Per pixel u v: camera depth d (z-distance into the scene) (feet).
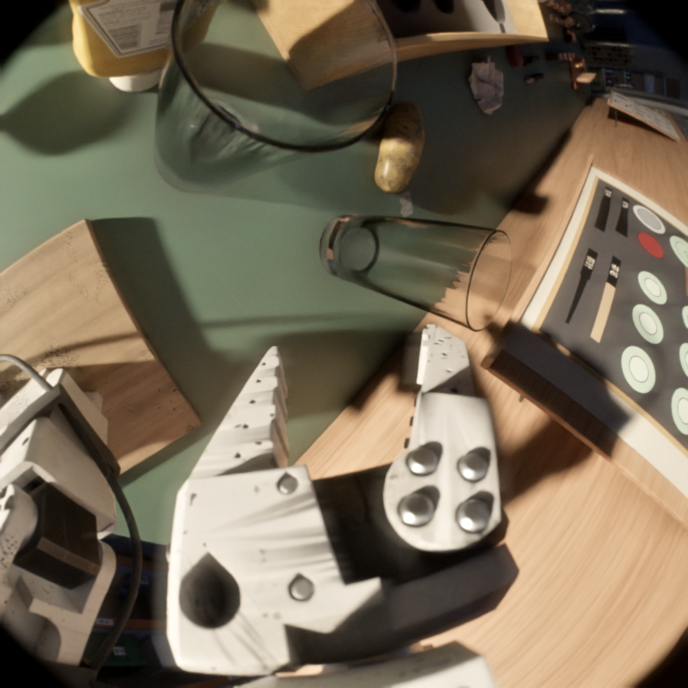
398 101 0.696
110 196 0.384
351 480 0.175
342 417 1.116
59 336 0.384
